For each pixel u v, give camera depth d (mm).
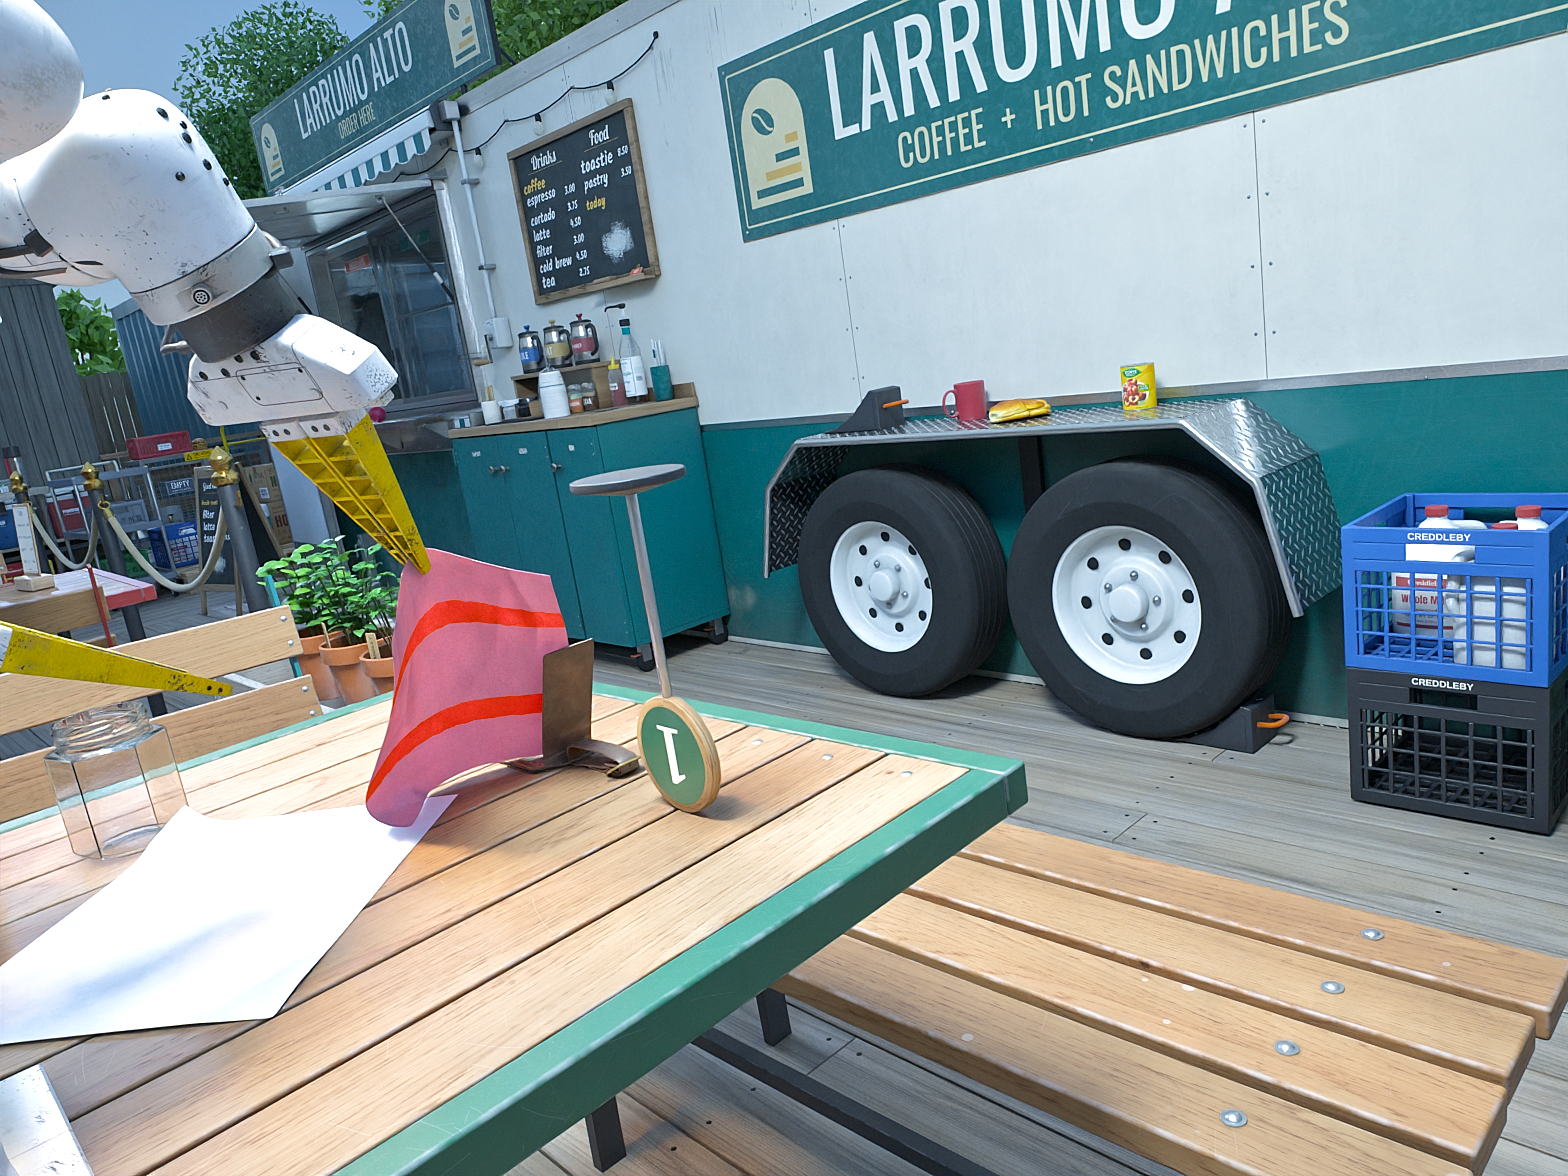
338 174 5068
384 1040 523
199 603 6911
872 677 3194
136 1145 467
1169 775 2403
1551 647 1855
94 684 1261
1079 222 2657
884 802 696
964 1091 1516
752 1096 1571
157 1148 463
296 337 617
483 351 4814
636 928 586
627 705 978
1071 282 2714
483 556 4337
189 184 568
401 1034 520
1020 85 2665
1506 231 2047
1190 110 2394
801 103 3168
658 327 3911
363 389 620
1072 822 2253
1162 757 2500
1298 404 2399
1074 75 2561
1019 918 1073
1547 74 1943
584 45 3792
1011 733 2778
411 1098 471
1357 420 2320
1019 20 2623
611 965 554
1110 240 2612
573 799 779
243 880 723
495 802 795
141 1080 515
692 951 553
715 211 3550
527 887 659
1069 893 1104
